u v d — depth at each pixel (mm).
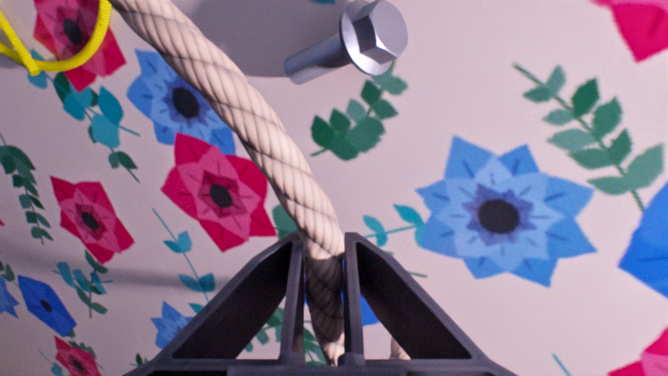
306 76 206
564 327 226
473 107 196
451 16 183
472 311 244
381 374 68
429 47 192
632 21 161
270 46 221
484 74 188
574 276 212
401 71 201
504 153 199
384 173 228
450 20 184
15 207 382
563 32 170
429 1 184
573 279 213
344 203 246
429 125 207
